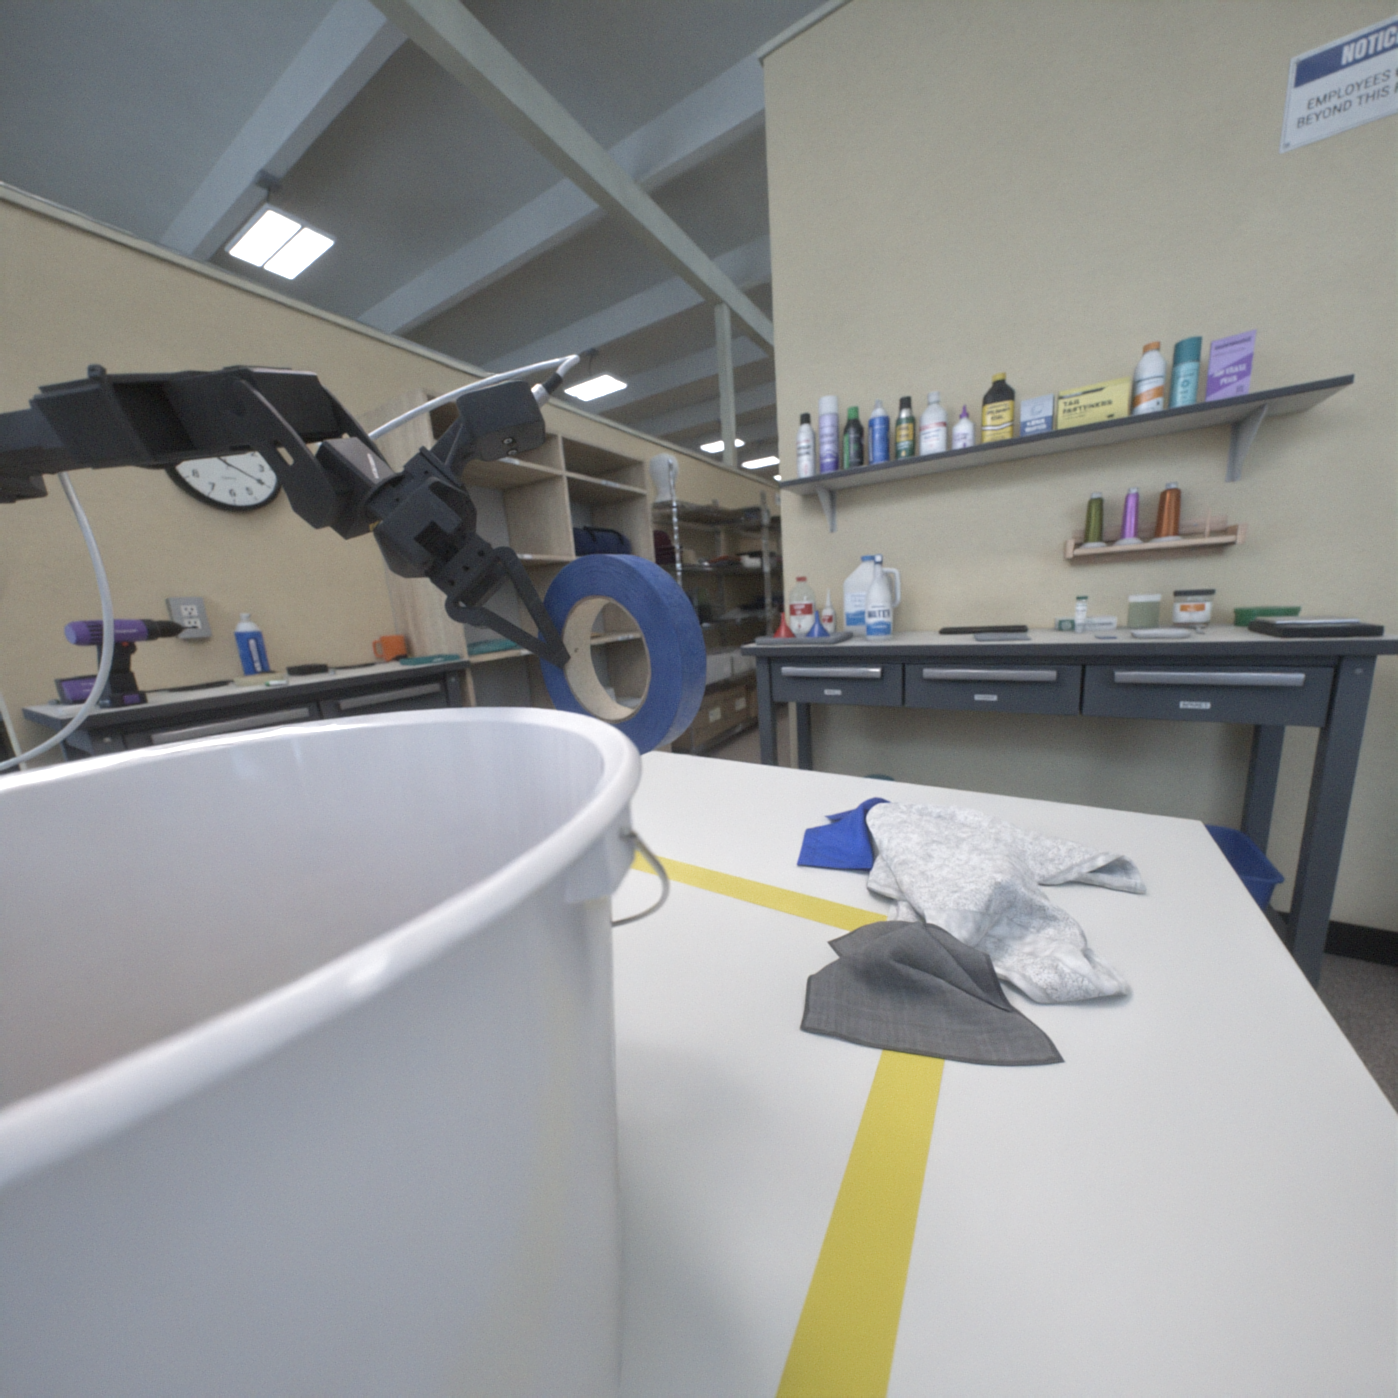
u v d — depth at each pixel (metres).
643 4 2.481
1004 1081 0.329
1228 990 0.387
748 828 0.713
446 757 0.286
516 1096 0.122
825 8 1.530
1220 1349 0.210
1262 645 1.019
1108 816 0.678
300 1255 0.086
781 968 0.441
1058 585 1.533
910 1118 0.309
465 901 0.094
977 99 1.409
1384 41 1.067
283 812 0.268
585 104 2.955
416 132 3.057
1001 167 1.412
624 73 2.797
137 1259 0.071
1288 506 1.266
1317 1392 0.198
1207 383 1.221
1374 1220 0.248
